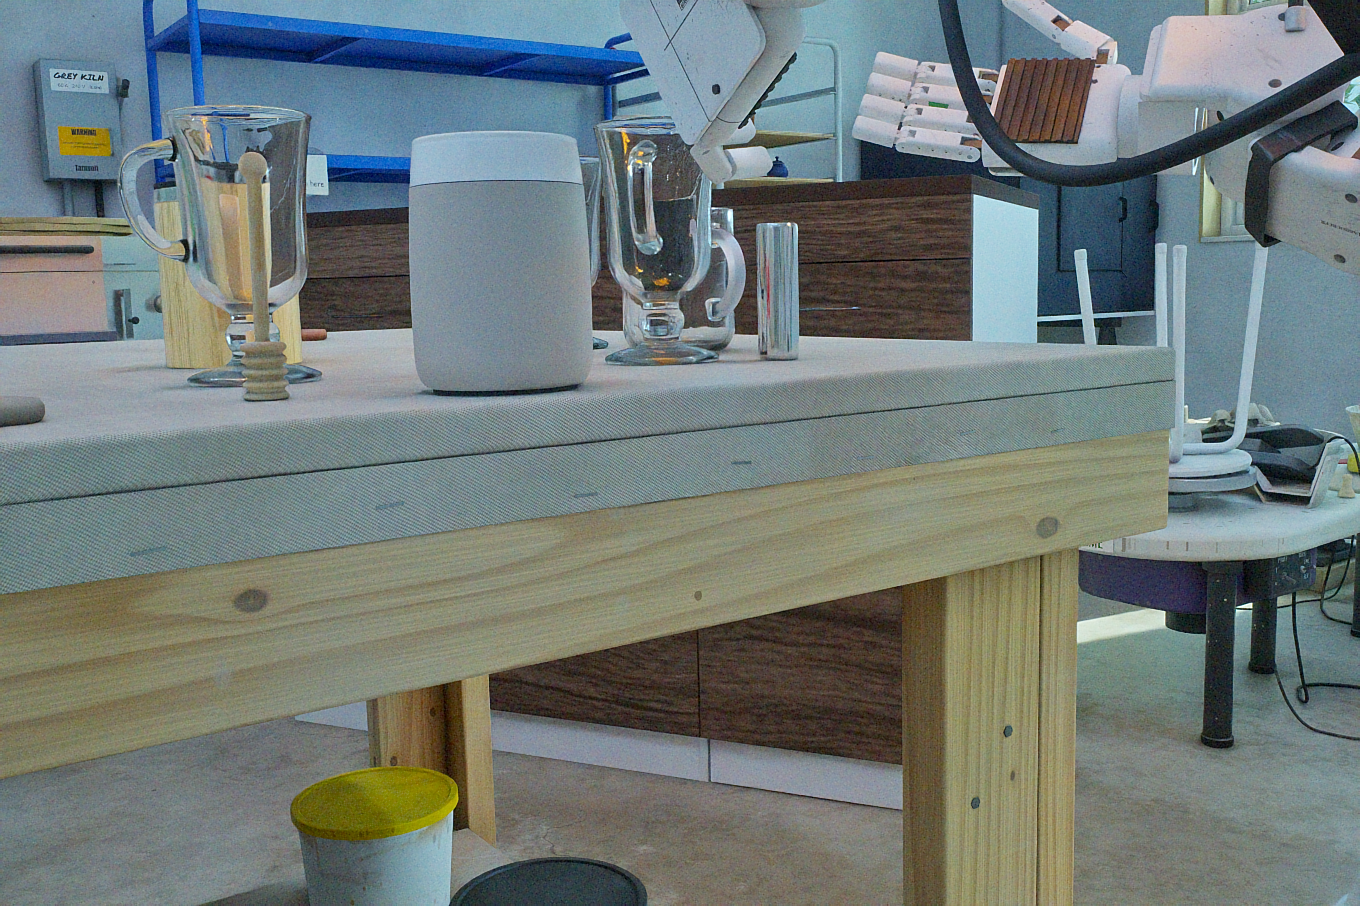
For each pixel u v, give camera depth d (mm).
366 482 514
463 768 1597
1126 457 802
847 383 658
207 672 486
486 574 550
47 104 3638
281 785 2400
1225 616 2432
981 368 715
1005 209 2266
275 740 2642
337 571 512
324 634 511
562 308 578
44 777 2470
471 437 538
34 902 1959
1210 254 5248
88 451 453
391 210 2463
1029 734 834
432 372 581
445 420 531
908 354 809
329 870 1309
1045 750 845
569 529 572
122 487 461
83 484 453
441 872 1358
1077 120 826
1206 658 2468
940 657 783
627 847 2098
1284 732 2541
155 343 1333
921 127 875
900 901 1892
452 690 1601
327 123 4214
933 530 708
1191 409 5387
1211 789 2272
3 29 3654
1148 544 2433
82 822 2253
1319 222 756
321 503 504
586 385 624
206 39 3850
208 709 487
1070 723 858
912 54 5689
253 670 496
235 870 2050
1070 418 764
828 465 656
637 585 597
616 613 591
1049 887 861
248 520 488
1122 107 812
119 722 469
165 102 3921
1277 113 277
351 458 509
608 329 2304
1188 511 2625
